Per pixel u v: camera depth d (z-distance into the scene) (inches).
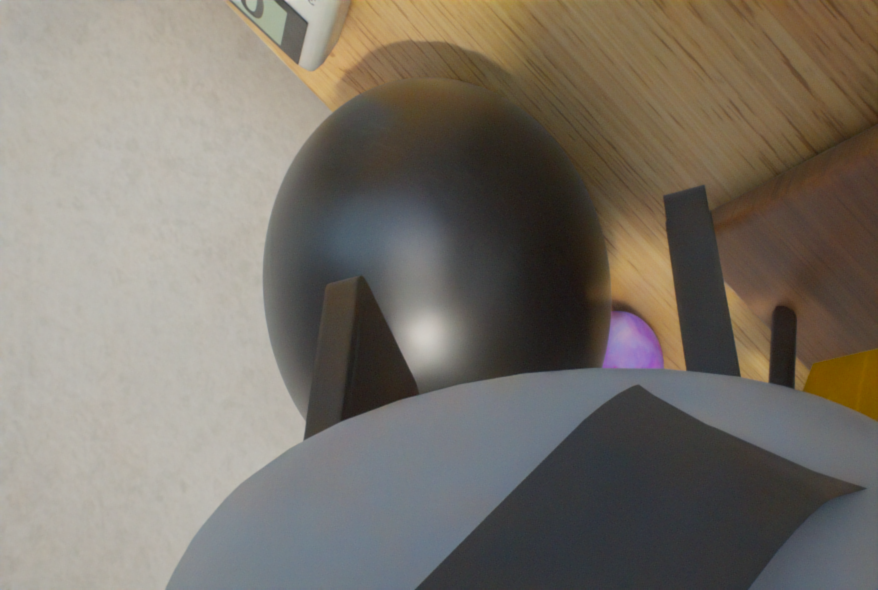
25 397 13.65
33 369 13.75
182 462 14.31
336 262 10.24
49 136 14.42
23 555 13.30
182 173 15.10
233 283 15.10
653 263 13.05
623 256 13.36
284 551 2.53
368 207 10.15
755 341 12.92
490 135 10.53
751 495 2.15
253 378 14.95
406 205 10.04
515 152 10.54
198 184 15.17
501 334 10.05
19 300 13.85
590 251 10.88
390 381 4.06
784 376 10.23
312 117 16.16
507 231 10.09
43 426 13.67
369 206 10.15
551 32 11.02
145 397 14.27
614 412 2.39
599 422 2.37
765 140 10.23
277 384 15.09
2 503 13.31
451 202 10.02
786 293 10.83
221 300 14.98
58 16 14.81
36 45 14.60
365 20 13.12
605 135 11.73
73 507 13.63
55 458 13.66
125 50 15.11
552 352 10.40
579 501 2.18
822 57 9.09
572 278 10.51
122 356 14.25
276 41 12.90
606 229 13.14
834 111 9.45
